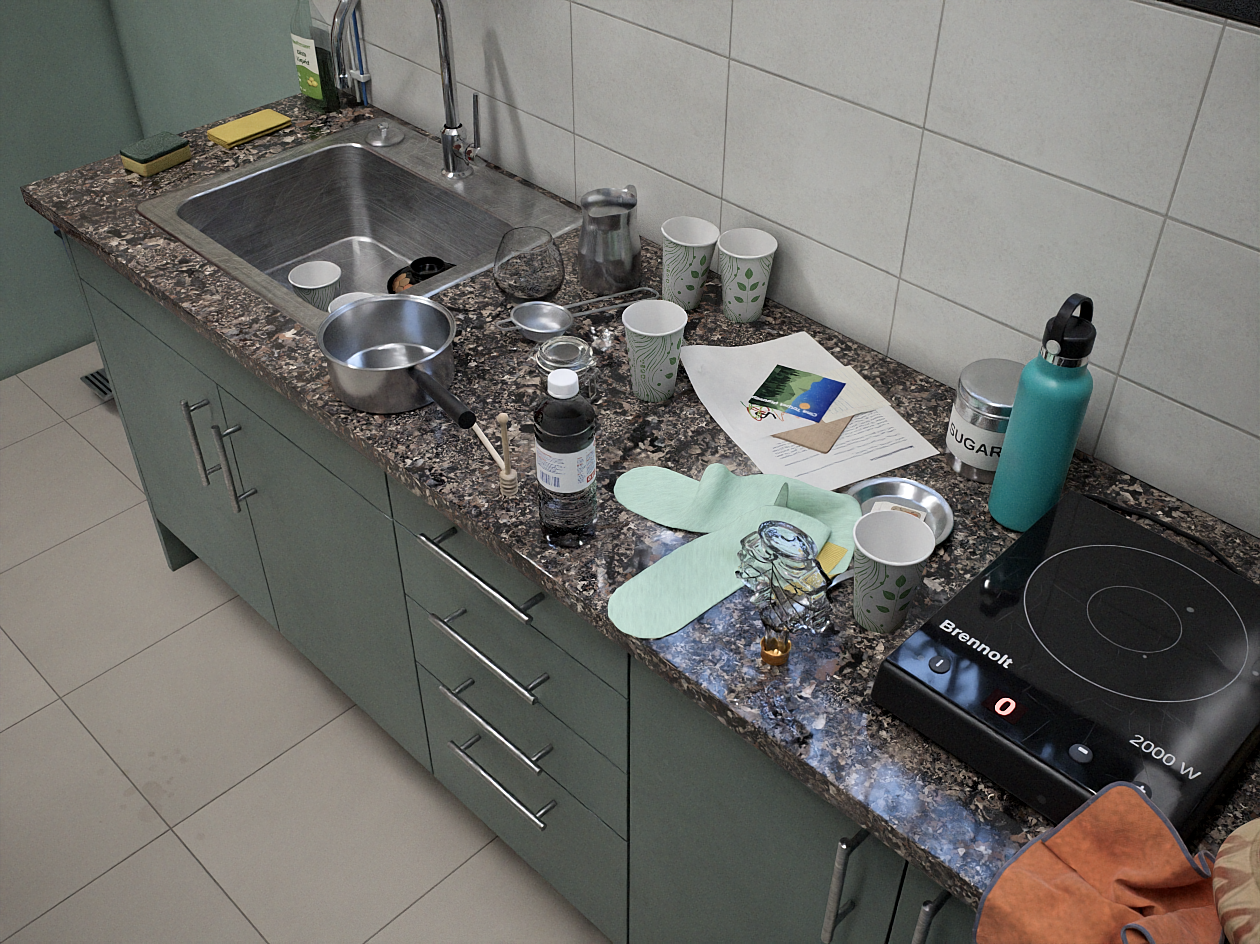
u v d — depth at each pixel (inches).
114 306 81.54
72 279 122.70
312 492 71.59
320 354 64.88
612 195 69.11
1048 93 51.88
